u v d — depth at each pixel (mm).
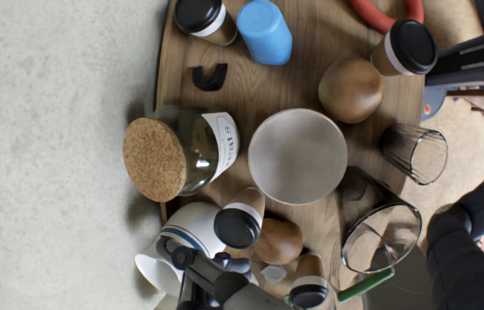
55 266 110
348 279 278
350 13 194
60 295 98
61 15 94
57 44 106
